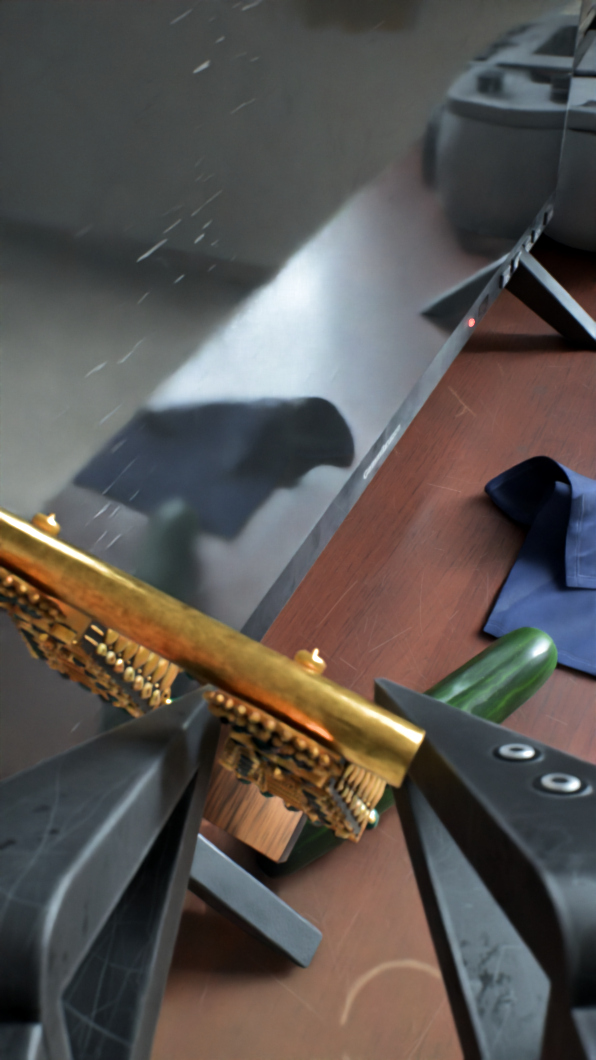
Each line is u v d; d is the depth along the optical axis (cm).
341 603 49.7
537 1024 9.2
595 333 64.3
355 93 32.6
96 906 7.7
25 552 11.6
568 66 59.6
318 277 34.7
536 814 8.0
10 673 24.7
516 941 10.1
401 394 48.8
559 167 66.8
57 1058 6.8
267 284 31.1
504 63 47.2
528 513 51.6
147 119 22.6
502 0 43.8
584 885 6.7
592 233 71.6
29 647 15.9
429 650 46.6
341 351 39.1
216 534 33.6
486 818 8.2
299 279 33.2
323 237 34.0
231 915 35.0
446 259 48.6
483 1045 9.0
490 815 8.1
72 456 24.2
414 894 37.4
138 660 14.9
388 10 33.0
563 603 47.4
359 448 45.3
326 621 48.9
